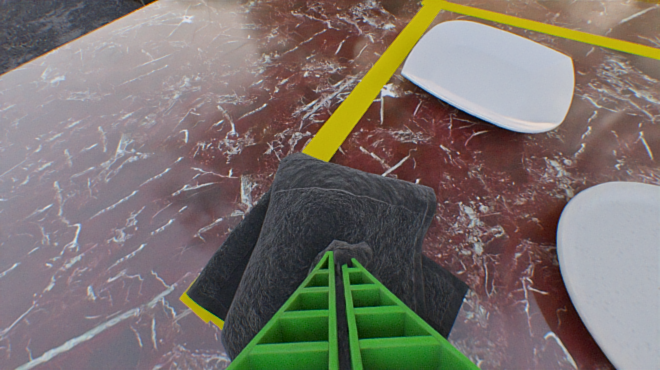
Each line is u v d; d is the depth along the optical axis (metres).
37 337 0.177
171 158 0.265
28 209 0.234
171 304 0.188
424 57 0.334
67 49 0.386
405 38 0.388
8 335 0.178
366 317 0.080
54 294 0.193
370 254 0.128
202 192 0.241
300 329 0.081
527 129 0.248
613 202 0.219
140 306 0.187
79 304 0.189
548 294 0.188
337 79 0.335
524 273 0.196
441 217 0.223
